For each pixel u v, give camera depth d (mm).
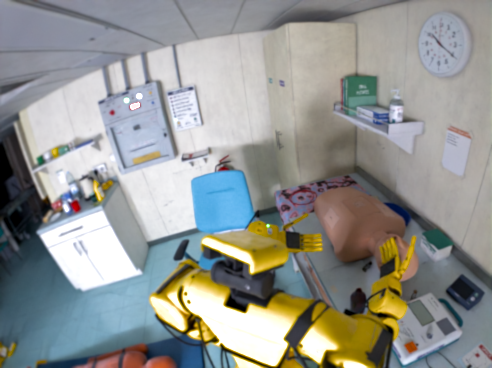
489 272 1067
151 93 1728
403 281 1137
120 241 1927
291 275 2275
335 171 2035
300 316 402
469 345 849
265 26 1748
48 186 1650
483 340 858
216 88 2090
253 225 877
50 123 1394
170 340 1651
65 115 1461
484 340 857
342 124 1831
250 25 1595
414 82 1180
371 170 1872
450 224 1251
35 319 1524
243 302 436
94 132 1719
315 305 427
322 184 1914
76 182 1832
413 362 799
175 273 530
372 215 1203
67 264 1705
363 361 356
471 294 993
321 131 1796
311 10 1279
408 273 1001
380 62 1370
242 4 956
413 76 1170
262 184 2857
